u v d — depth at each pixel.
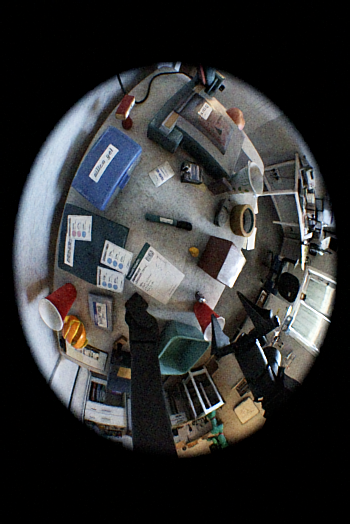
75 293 0.223
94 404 0.761
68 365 0.428
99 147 0.137
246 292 1.698
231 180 0.260
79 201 0.187
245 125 0.666
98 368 0.313
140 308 0.232
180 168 0.245
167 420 0.065
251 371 0.121
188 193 0.269
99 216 0.199
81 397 0.606
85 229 0.193
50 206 0.141
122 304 0.287
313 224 0.741
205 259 0.302
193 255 0.310
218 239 0.282
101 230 0.208
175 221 0.264
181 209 0.275
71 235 0.183
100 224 0.204
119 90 0.117
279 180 0.995
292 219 1.318
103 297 0.249
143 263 0.278
